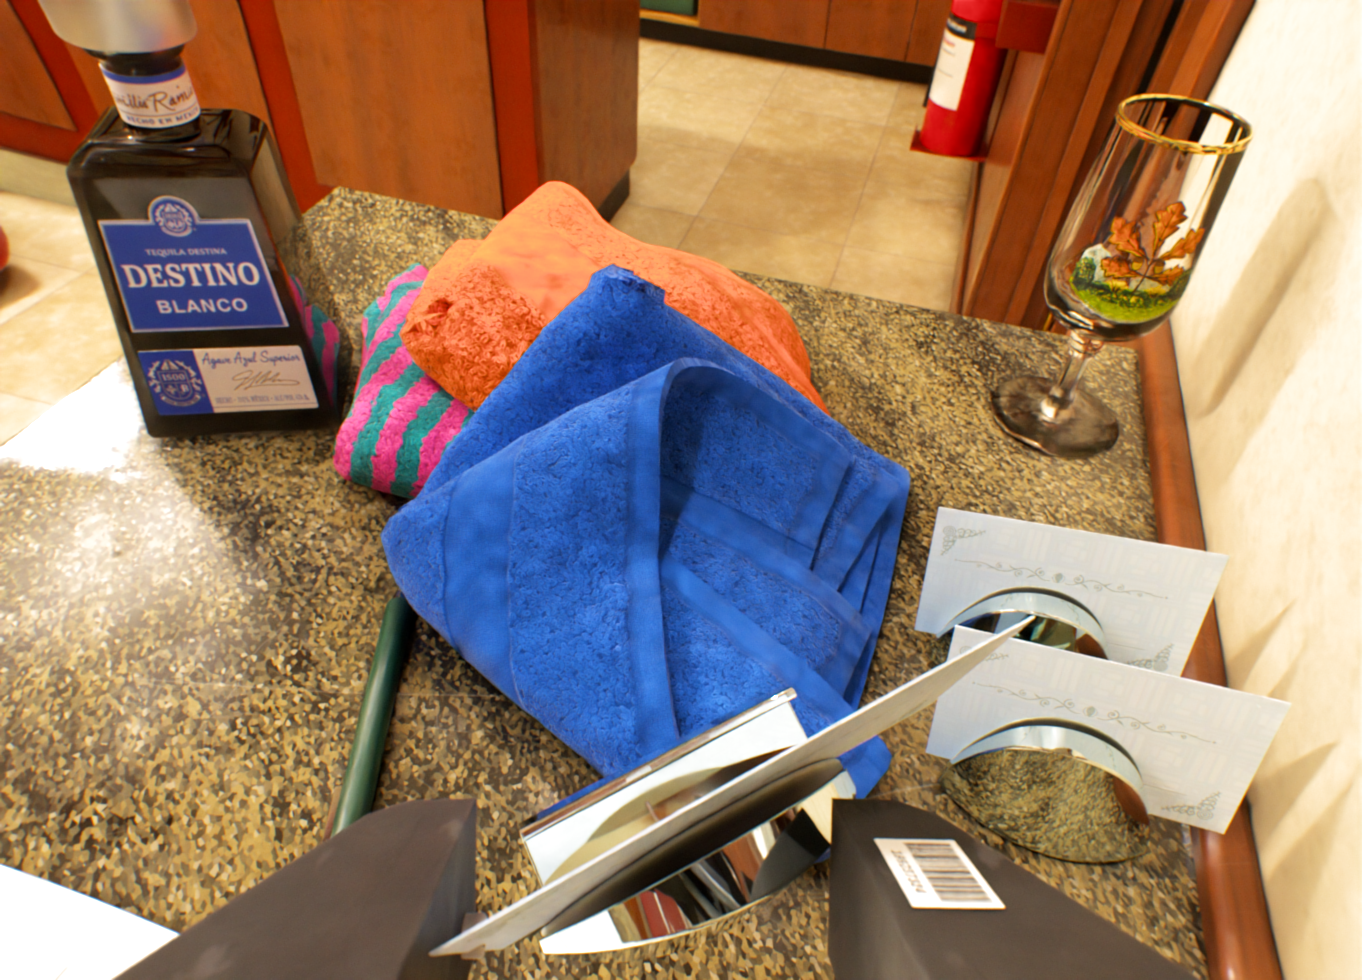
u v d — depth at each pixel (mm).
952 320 512
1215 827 285
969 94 2267
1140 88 1561
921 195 2610
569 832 170
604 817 172
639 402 320
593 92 2061
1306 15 436
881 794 304
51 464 389
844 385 463
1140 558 304
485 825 289
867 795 304
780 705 180
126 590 345
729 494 351
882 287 2247
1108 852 289
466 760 304
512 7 1652
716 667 300
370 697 308
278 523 373
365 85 1828
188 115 331
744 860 138
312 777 296
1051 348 497
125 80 315
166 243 344
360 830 130
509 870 279
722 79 3136
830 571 350
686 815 123
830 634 323
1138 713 274
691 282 403
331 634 336
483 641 304
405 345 366
